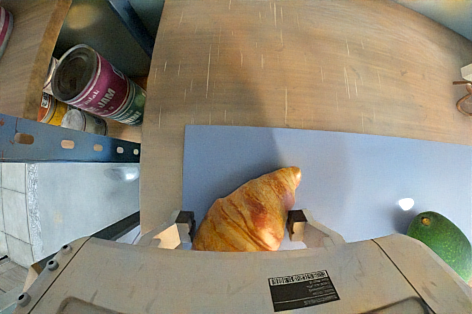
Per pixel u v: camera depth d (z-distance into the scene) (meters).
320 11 0.162
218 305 0.055
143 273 0.067
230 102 0.156
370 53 0.159
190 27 0.160
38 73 0.105
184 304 0.055
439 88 0.158
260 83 0.157
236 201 0.129
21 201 0.899
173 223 0.115
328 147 0.153
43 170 0.910
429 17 0.167
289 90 0.157
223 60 0.158
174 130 0.155
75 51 0.231
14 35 0.100
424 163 0.152
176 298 0.057
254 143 0.153
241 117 0.156
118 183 0.907
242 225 0.118
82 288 0.054
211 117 0.156
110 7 0.207
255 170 0.152
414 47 0.161
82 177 0.909
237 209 0.125
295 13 0.161
